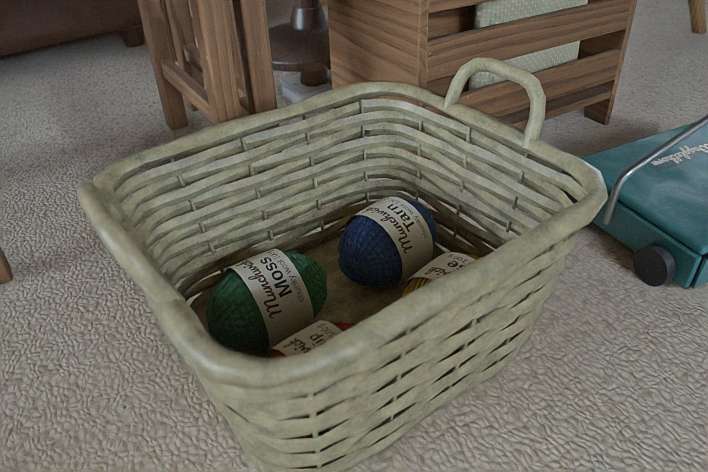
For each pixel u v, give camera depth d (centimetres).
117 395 48.1
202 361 29.3
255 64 64.8
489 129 50.3
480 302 37.7
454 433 44.1
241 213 55.4
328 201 61.6
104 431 45.1
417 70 61.7
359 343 29.9
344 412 34.8
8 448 43.9
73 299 58.2
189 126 91.0
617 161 64.7
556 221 37.8
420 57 60.9
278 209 58.2
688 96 94.8
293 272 47.7
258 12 61.9
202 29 59.1
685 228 54.3
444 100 54.2
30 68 118.3
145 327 54.6
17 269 62.6
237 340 47.0
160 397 47.8
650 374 47.9
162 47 82.2
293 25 114.7
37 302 58.0
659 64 107.3
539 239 36.5
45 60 122.1
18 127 93.8
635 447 42.3
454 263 47.1
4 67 119.9
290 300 46.9
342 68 76.0
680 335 51.3
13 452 43.6
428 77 62.9
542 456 42.1
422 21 58.7
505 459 42.1
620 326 52.6
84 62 119.5
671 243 54.5
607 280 57.8
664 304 54.6
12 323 55.6
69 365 50.9
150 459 43.0
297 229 60.3
